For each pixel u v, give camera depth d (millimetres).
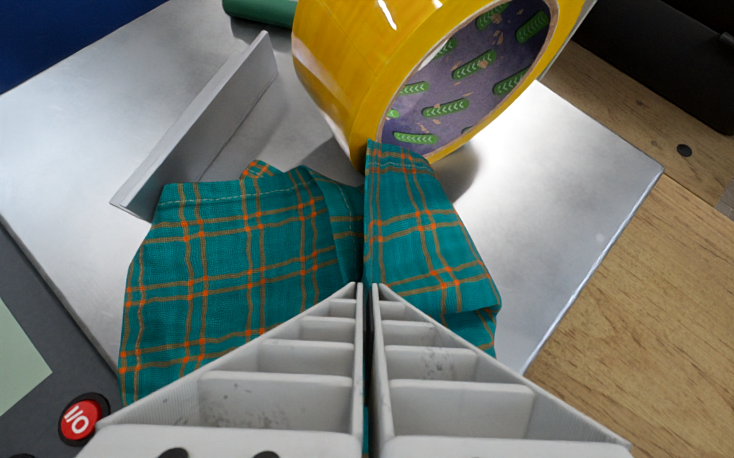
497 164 183
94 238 158
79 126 179
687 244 224
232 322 142
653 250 221
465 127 169
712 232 228
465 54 167
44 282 168
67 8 514
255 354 74
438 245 139
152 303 145
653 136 341
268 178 162
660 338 201
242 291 147
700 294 212
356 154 127
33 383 151
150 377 135
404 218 136
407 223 136
